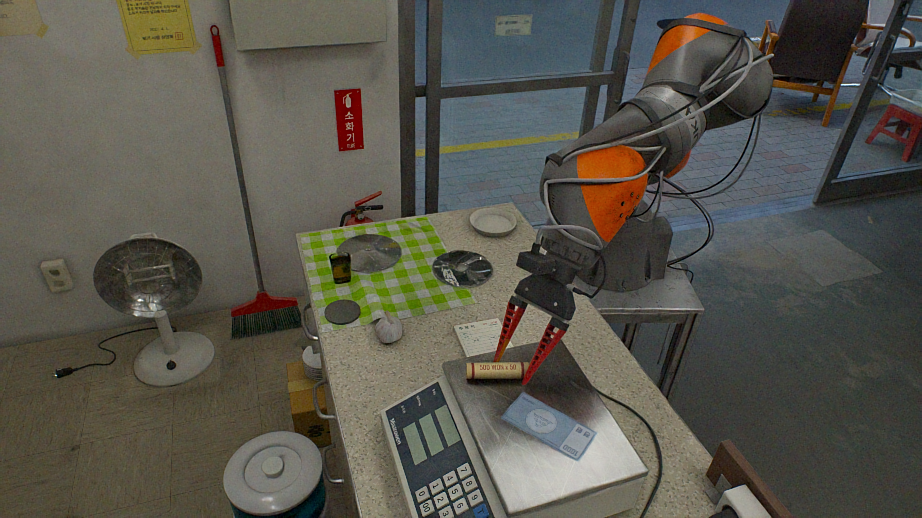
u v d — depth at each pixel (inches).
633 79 210.97
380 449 41.39
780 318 110.92
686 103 40.60
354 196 102.18
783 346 104.90
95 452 81.92
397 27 88.72
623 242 64.25
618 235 63.95
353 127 94.99
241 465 61.50
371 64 90.54
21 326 95.58
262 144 91.96
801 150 170.23
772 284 119.15
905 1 118.88
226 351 98.27
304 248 59.69
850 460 86.19
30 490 76.89
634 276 66.05
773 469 84.50
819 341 106.31
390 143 98.85
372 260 58.57
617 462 35.73
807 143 174.31
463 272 57.47
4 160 81.32
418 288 55.45
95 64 78.55
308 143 94.28
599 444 36.71
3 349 96.28
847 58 175.77
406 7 90.19
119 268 87.51
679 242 129.71
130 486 78.11
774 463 85.32
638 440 42.90
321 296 53.97
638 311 64.50
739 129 180.09
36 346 97.16
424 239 61.82
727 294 115.97
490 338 50.12
